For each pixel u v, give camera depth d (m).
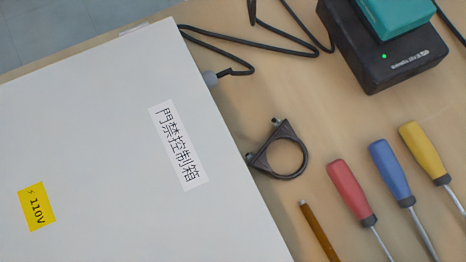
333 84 0.661
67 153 0.500
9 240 0.472
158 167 0.495
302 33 0.687
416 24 0.587
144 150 0.501
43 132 0.508
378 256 0.587
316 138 0.636
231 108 0.650
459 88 0.657
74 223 0.477
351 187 0.586
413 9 0.574
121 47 0.539
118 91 0.522
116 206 0.482
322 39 0.683
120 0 1.705
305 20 0.693
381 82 0.610
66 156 0.499
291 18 0.695
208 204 0.482
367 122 0.643
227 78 0.665
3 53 1.641
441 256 0.586
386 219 0.601
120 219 0.478
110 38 0.686
